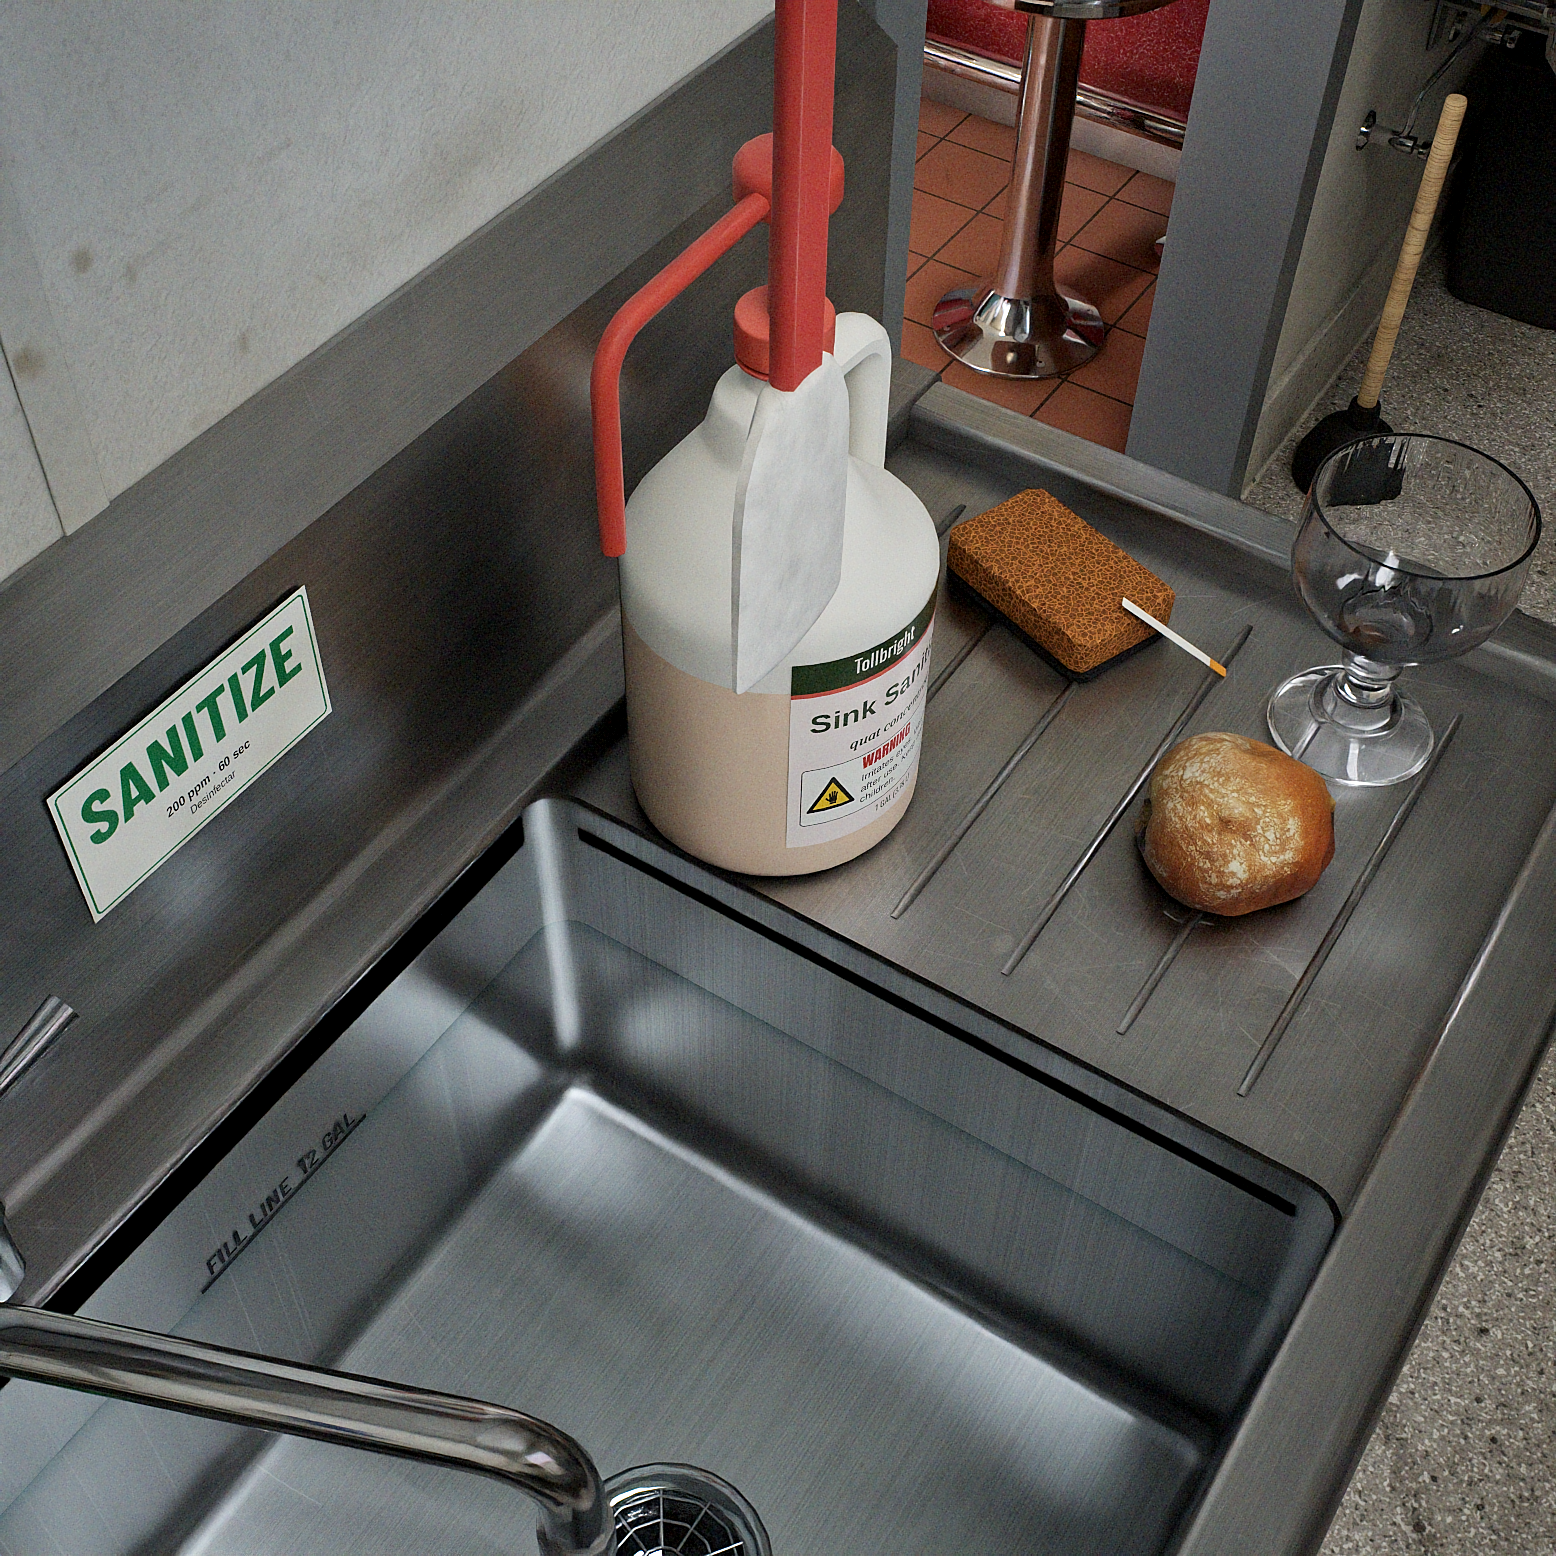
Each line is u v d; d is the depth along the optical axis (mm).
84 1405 905
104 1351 566
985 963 989
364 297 898
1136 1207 978
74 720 775
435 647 978
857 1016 1010
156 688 809
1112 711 1106
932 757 1081
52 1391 876
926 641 955
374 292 903
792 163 499
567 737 1056
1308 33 2076
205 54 755
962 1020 958
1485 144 2724
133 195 754
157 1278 912
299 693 894
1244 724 1101
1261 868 980
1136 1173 959
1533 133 2670
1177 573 1183
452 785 1032
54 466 776
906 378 1269
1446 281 2941
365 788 977
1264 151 2191
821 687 914
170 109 752
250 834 909
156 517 818
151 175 758
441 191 914
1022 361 2765
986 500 1225
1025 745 1084
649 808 1029
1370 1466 1736
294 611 864
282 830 930
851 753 957
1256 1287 964
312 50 803
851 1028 1021
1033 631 1125
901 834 1044
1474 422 2718
